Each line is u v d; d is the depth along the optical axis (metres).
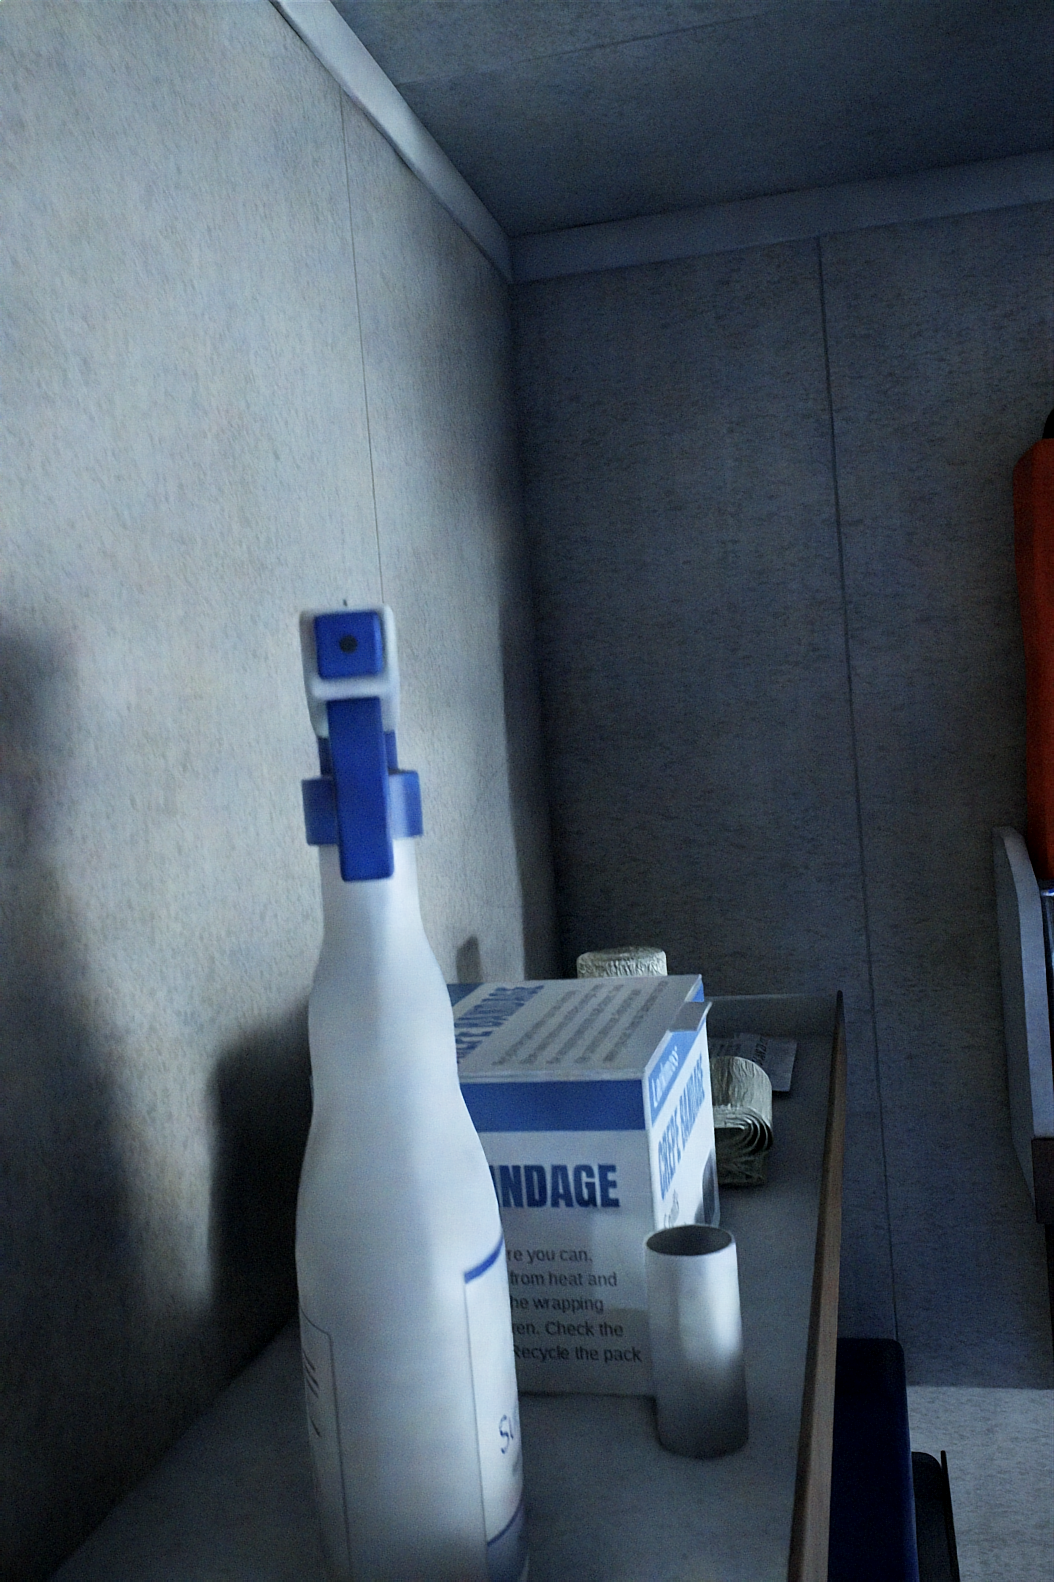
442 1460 0.357
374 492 0.769
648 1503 0.428
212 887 0.548
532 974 1.042
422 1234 0.357
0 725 0.421
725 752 1.101
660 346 1.094
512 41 0.796
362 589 0.739
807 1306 0.560
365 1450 0.356
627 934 1.127
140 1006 0.489
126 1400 0.463
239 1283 0.547
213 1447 0.485
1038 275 1.029
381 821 0.356
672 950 1.119
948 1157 1.080
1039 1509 1.080
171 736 0.524
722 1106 0.706
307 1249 0.369
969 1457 1.089
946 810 1.065
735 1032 1.037
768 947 1.102
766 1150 0.708
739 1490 0.432
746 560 1.088
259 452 0.621
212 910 0.547
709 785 1.105
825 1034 1.023
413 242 0.873
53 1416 0.423
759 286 1.074
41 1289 0.421
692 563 1.098
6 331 0.438
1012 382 1.037
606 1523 0.419
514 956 0.994
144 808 0.501
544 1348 0.502
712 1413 0.451
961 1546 1.095
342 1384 0.358
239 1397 0.521
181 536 0.543
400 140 0.840
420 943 0.396
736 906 1.106
